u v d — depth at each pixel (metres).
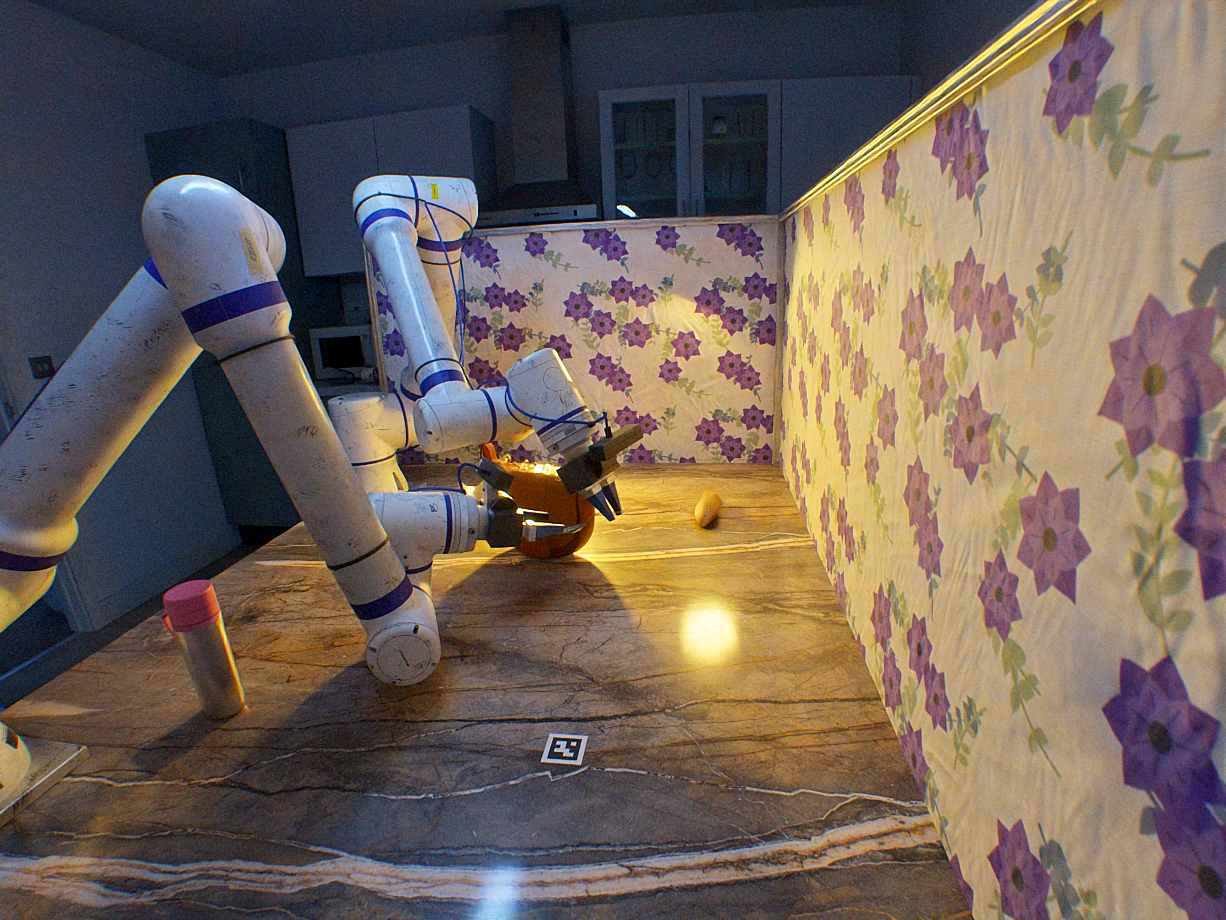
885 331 0.772
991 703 0.475
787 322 1.619
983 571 0.499
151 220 0.549
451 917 0.505
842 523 1.018
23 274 2.029
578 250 1.714
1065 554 0.379
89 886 0.521
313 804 0.630
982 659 0.495
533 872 0.551
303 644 0.946
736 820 0.603
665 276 1.710
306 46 2.645
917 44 2.305
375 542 0.741
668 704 0.792
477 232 1.714
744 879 0.535
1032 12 0.363
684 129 2.449
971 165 0.504
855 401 0.931
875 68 2.548
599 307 1.759
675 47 2.629
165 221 0.547
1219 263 0.253
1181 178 0.273
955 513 0.559
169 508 2.723
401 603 0.770
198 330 0.593
